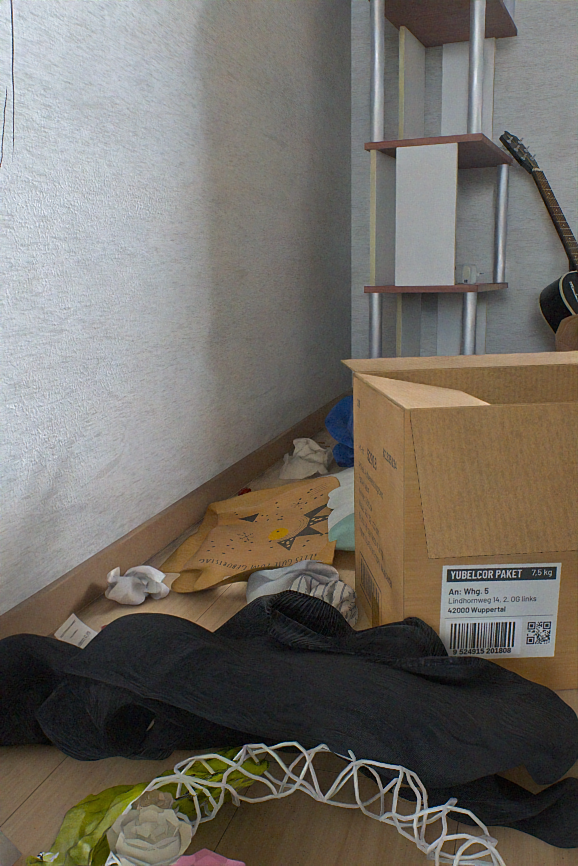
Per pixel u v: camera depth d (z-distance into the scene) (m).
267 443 1.986
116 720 0.760
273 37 1.923
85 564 1.162
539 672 0.895
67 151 1.093
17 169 0.988
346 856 0.652
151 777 0.760
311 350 2.387
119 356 1.258
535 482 0.803
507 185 2.522
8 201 0.974
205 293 1.583
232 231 1.712
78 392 1.146
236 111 1.705
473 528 0.782
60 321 1.094
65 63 1.079
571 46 2.537
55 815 0.707
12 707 0.794
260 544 1.384
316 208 2.375
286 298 2.117
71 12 1.087
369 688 0.687
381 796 0.661
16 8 0.972
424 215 2.145
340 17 2.564
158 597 1.187
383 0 2.104
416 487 0.840
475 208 2.716
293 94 2.101
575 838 0.644
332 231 2.579
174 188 1.425
